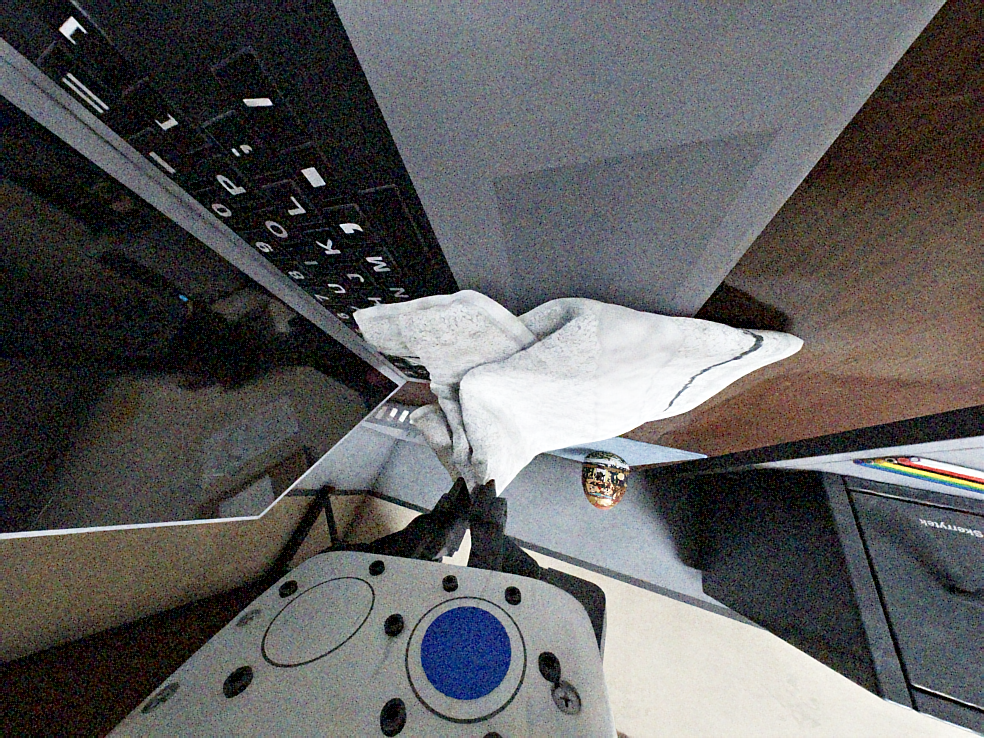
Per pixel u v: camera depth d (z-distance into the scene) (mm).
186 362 153
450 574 85
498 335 133
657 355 115
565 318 117
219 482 205
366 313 167
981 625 259
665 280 97
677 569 557
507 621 68
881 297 96
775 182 64
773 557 386
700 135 60
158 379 147
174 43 68
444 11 52
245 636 68
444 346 137
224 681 58
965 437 206
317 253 132
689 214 75
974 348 106
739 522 463
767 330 115
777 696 444
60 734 224
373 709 50
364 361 249
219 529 424
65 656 285
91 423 137
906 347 113
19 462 126
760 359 128
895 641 265
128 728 52
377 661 59
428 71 61
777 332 114
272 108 75
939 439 219
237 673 57
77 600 301
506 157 73
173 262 129
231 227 130
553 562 606
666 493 637
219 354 162
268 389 196
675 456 370
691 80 53
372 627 67
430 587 79
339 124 76
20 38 76
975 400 132
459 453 176
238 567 468
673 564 563
